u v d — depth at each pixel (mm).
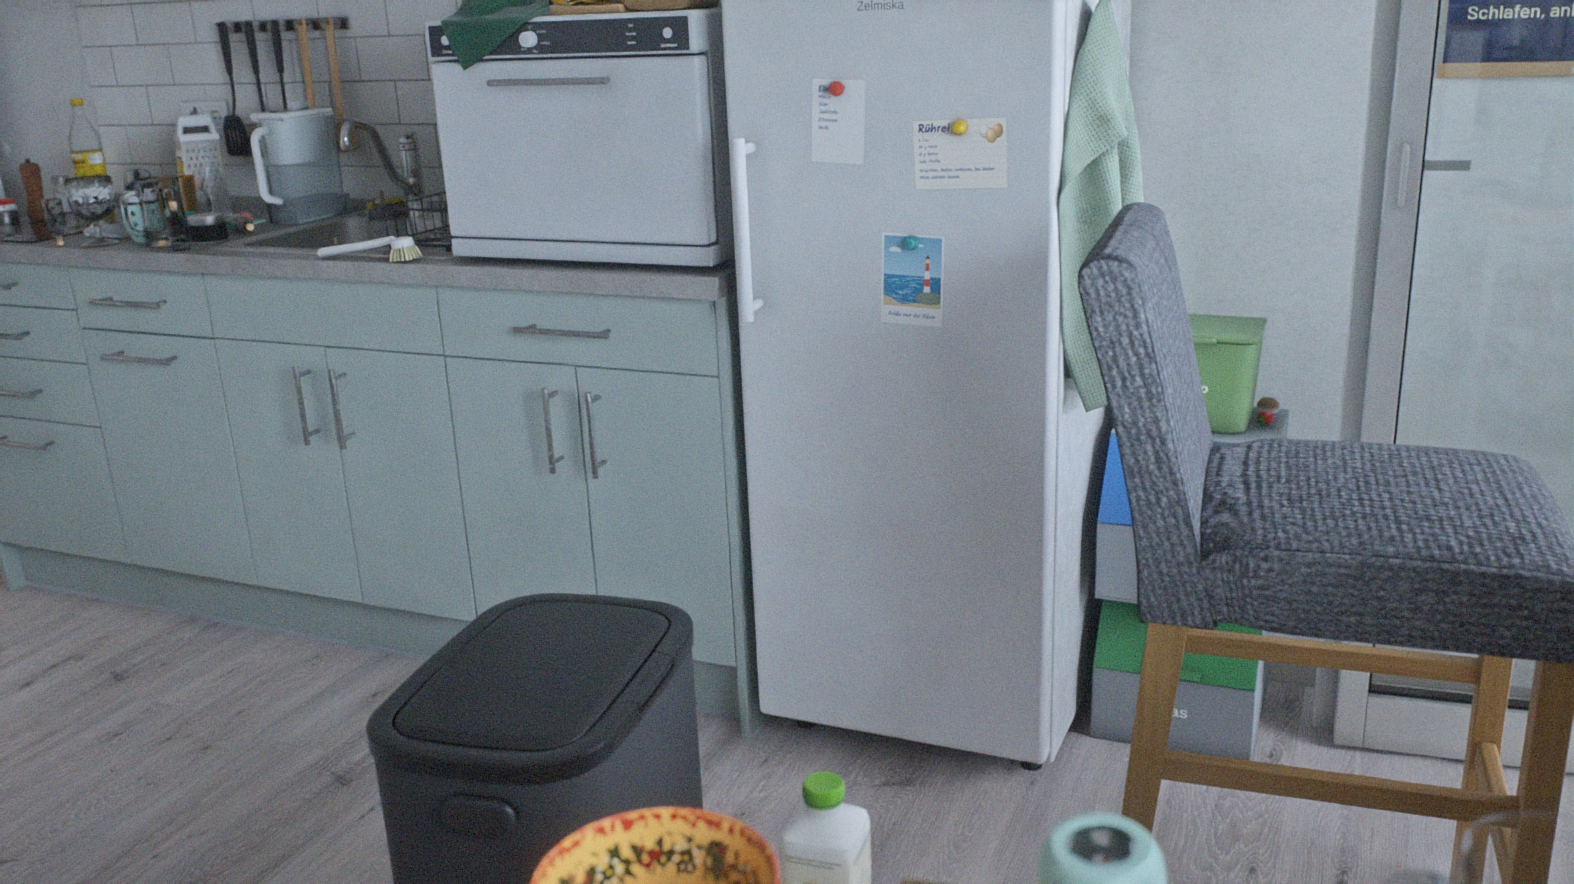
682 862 957
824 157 2208
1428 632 1591
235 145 3472
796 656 2531
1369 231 2279
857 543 2404
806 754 2598
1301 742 2562
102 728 2813
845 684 2506
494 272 2530
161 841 2417
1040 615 2303
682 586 2613
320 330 2787
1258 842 2274
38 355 3160
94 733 2795
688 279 2368
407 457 2796
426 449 2769
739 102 2240
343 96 3288
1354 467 1801
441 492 2788
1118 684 2553
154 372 3021
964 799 2432
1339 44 2395
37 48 3659
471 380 2668
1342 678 2484
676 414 2499
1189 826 2325
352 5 3198
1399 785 1700
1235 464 1856
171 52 3463
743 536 2550
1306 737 2578
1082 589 2562
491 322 2605
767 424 2405
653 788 1572
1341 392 2380
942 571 2353
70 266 3027
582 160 2417
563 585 2732
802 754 2599
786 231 2276
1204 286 2615
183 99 3495
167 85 3505
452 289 2619
